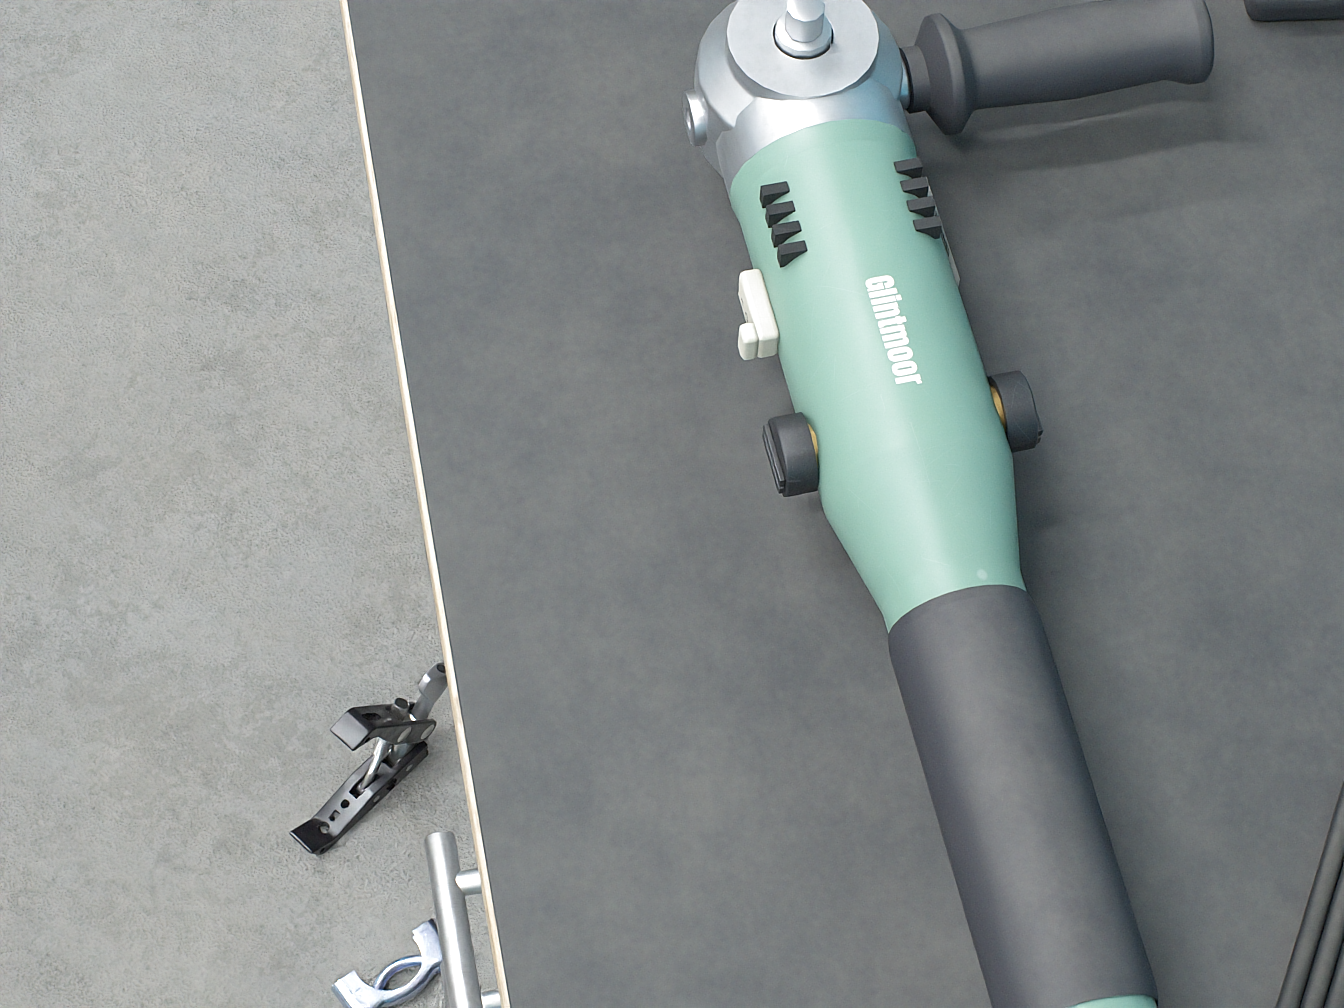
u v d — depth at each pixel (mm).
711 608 1034
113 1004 1900
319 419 2095
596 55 1138
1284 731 1018
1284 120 1132
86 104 2211
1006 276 1098
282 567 2042
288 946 1921
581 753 1009
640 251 1099
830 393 1003
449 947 1143
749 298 1036
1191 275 1100
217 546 2048
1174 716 1020
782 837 997
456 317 1084
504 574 1038
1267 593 1042
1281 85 1140
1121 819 1002
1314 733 1018
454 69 1134
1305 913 983
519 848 993
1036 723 949
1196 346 1086
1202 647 1032
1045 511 1054
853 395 997
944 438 985
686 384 1074
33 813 1957
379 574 2042
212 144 2197
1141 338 1087
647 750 1010
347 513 2062
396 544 2052
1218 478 1062
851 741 1013
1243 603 1040
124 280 2143
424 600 2034
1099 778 1009
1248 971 979
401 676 2008
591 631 1029
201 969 1912
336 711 1995
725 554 1044
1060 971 911
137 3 2253
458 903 1152
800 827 999
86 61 2228
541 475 1056
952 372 1000
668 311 1088
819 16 1037
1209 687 1025
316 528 2056
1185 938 984
